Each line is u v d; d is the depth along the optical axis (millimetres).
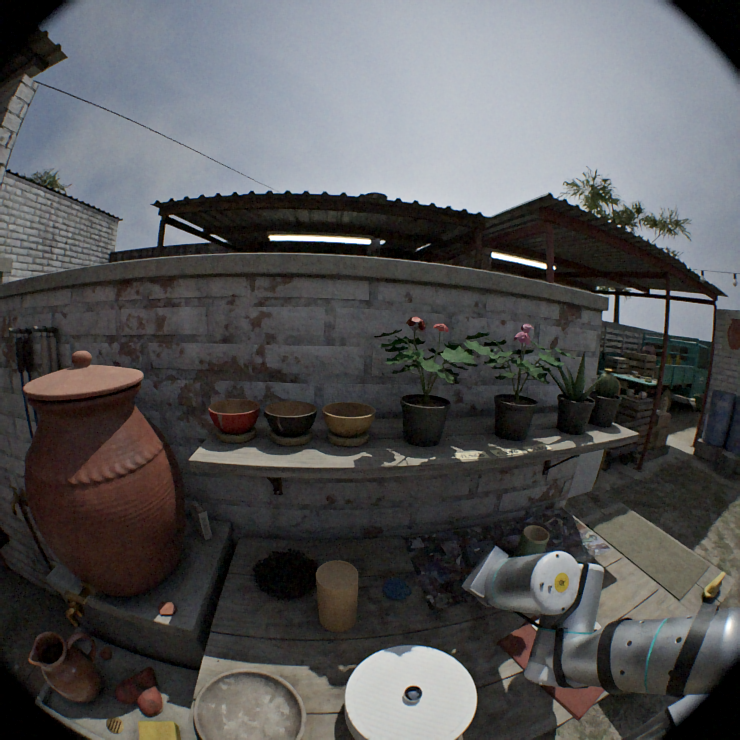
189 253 4121
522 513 902
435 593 581
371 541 784
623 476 2382
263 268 649
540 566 313
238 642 401
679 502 1685
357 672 321
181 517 503
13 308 531
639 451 2680
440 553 728
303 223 3048
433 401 638
